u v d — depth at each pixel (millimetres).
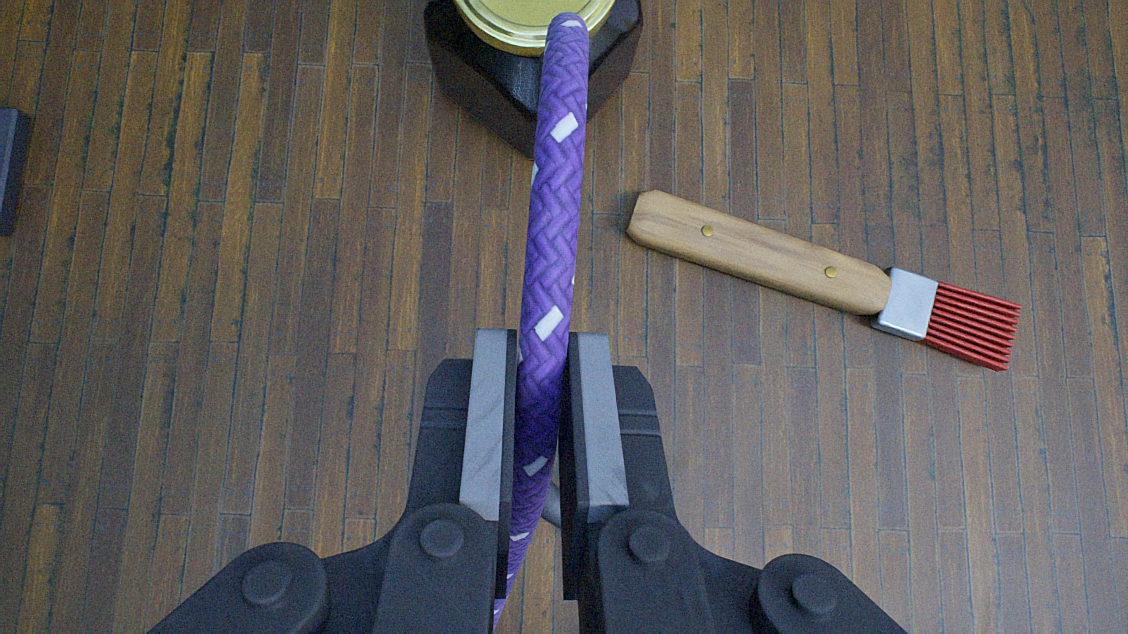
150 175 357
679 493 341
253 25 373
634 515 92
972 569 340
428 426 109
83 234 351
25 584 323
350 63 371
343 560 90
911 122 378
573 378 113
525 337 115
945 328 346
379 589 87
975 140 378
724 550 337
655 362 351
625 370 121
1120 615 339
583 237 360
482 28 278
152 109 363
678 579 86
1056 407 355
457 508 91
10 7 369
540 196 112
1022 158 377
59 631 320
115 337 343
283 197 358
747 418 348
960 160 376
